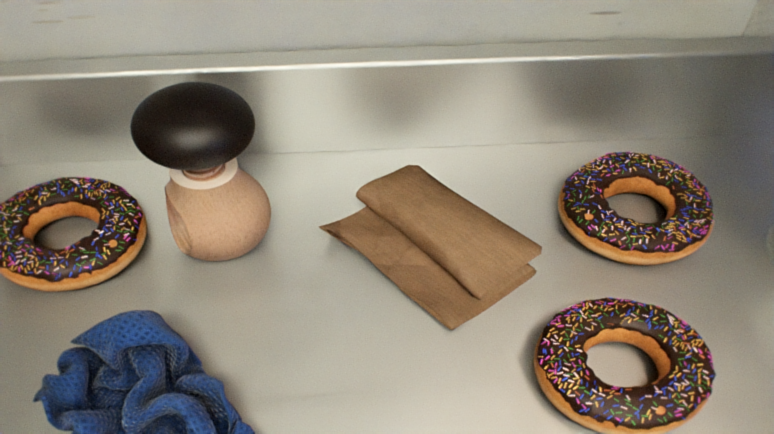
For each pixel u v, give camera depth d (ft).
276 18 2.053
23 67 2.053
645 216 2.187
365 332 1.961
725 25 2.159
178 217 2.094
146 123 1.720
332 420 1.820
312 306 2.004
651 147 2.344
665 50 2.111
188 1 1.994
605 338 1.893
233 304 2.006
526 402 1.851
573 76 2.144
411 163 2.298
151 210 2.186
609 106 2.243
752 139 2.367
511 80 2.142
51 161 2.283
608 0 2.070
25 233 2.042
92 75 2.042
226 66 2.059
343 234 2.074
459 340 1.949
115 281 2.045
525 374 1.895
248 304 2.006
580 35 2.159
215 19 2.044
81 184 2.115
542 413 1.834
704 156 2.324
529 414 1.833
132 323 1.764
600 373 1.897
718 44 2.129
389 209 2.100
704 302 2.020
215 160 1.731
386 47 2.153
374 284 2.046
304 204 2.203
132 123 1.752
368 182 2.156
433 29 2.113
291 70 2.068
